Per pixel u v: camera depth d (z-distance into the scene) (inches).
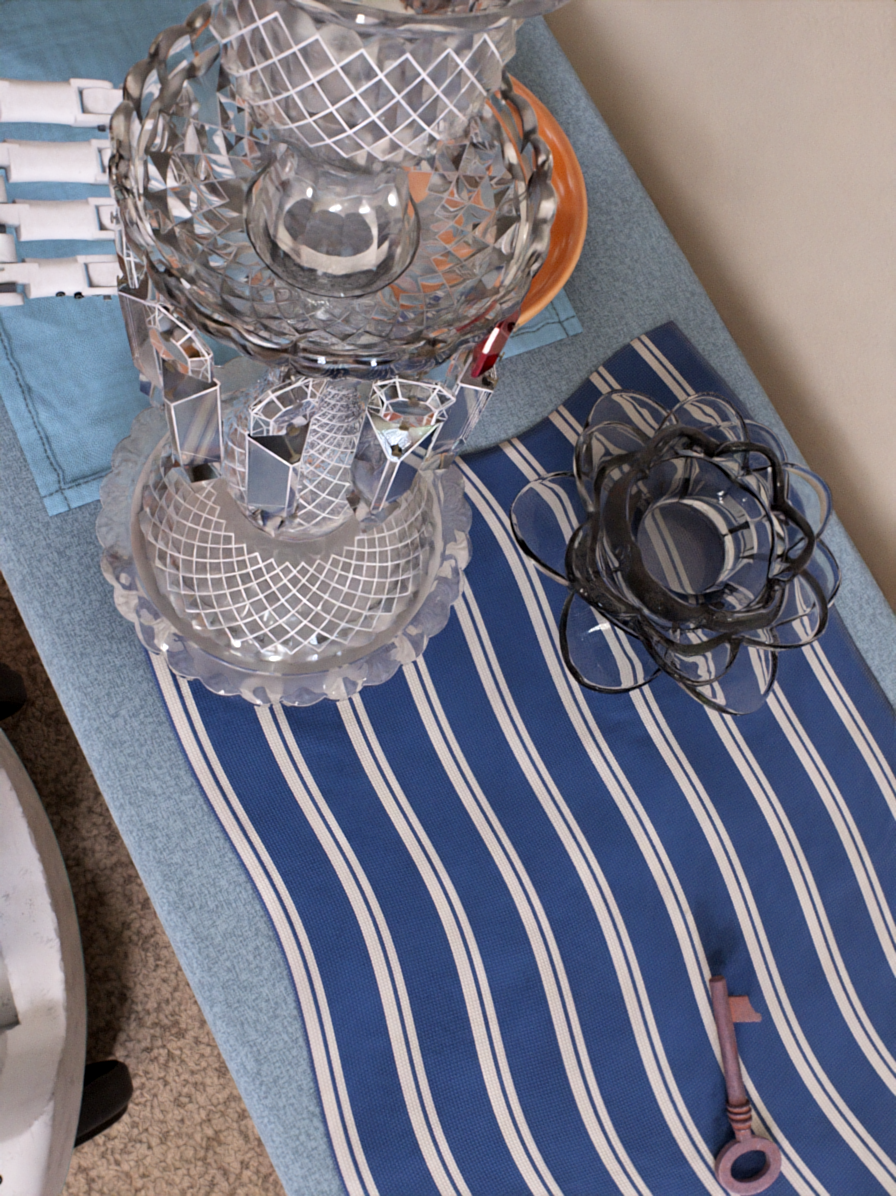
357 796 15.37
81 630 15.15
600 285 18.71
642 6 21.11
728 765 16.77
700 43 20.09
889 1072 16.03
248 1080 14.14
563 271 17.27
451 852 15.46
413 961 14.93
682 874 16.12
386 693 15.88
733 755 16.85
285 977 14.52
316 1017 14.44
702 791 16.53
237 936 14.52
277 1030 14.32
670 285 19.04
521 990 15.15
